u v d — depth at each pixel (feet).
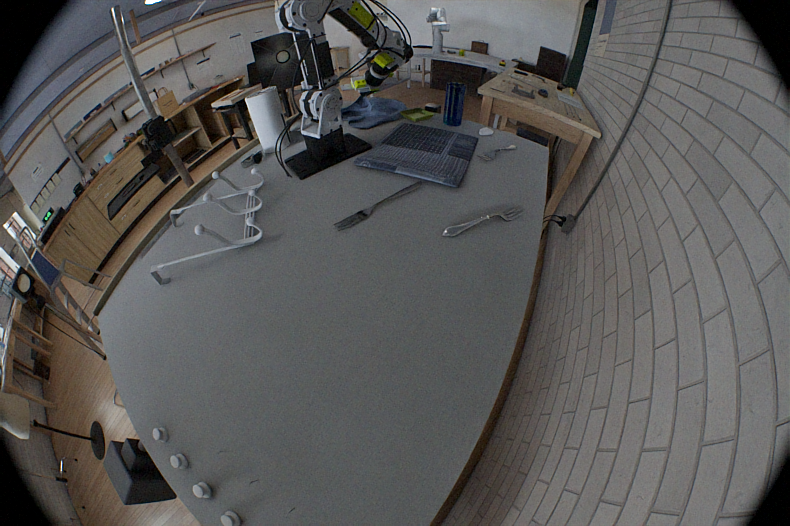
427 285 1.180
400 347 1.015
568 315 2.655
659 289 1.114
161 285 1.186
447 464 0.739
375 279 1.202
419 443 0.792
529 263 1.246
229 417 0.804
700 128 0.609
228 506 0.554
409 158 1.781
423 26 9.656
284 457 0.737
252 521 0.535
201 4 4.551
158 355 0.921
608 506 0.582
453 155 1.818
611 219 2.217
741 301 0.334
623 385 1.142
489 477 2.226
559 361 2.355
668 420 0.587
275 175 1.762
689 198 0.861
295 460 0.734
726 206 0.476
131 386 0.779
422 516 0.615
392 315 1.097
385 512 0.627
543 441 1.750
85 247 3.910
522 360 3.590
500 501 1.645
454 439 0.795
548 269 4.280
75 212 3.101
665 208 1.177
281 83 3.316
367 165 1.685
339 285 1.185
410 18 9.418
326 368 0.961
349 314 1.100
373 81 1.871
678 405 0.569
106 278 4.747
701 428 0.336
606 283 1.981
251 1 8.577
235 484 0.628
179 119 7.080
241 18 6.107
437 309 1.110
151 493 0.514
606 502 0.619
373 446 0.786
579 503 0.806
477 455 2.910
